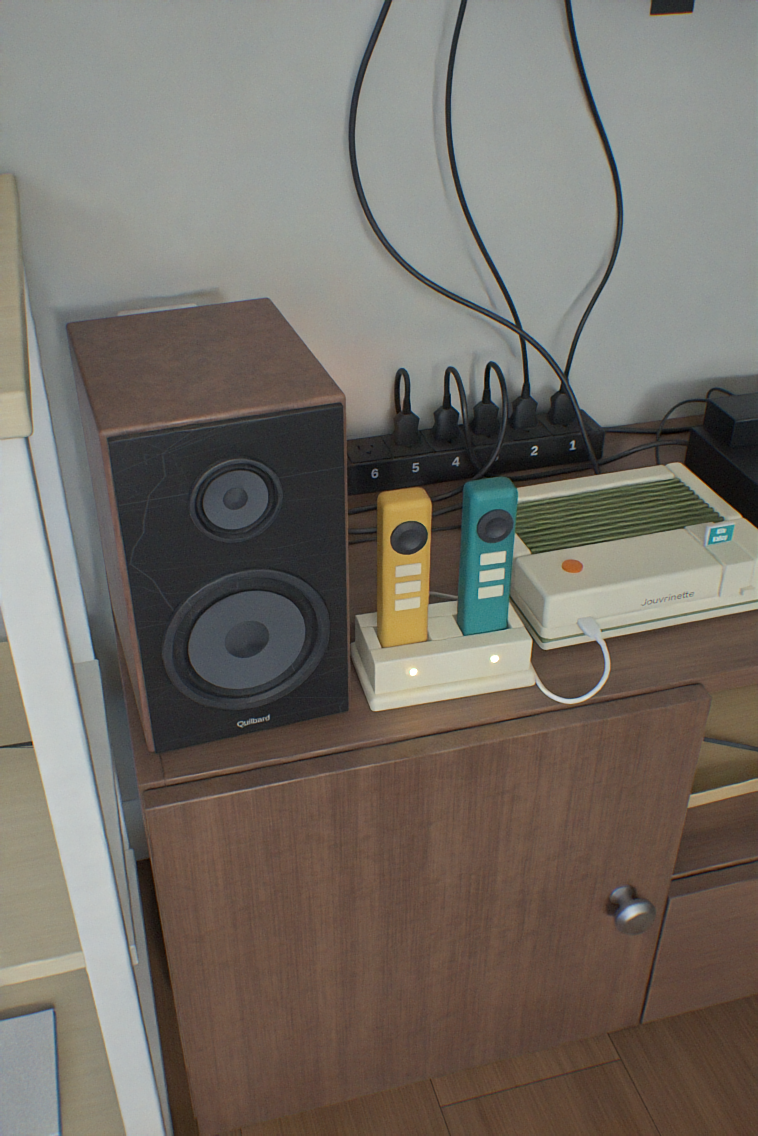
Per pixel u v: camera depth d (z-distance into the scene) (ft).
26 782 3.004
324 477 2.134
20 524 1.827
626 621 2.686
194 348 2.276
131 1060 2.699
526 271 3.354
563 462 3.491
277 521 2.155
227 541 2.129
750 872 3.039
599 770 2.600
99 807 2.229
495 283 3.350
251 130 2.926
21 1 2.631
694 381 3.737
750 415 3.202
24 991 3.492
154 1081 2.786
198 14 2.742
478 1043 3.118
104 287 3.054
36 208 2.895
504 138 3.111
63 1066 3.274
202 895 2.486
